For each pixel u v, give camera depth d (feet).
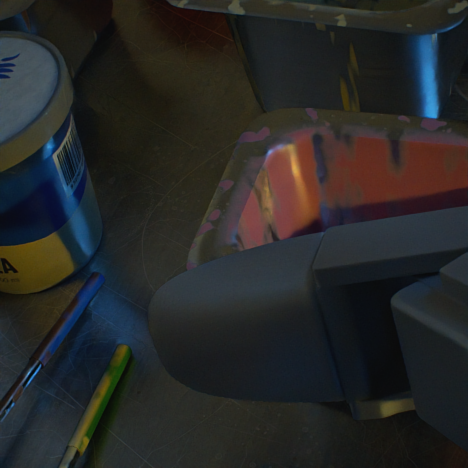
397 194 1.465
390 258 0.465
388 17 1.586
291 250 0.511
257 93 1.924
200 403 1.566
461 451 1.429
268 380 0.507
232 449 1.501
